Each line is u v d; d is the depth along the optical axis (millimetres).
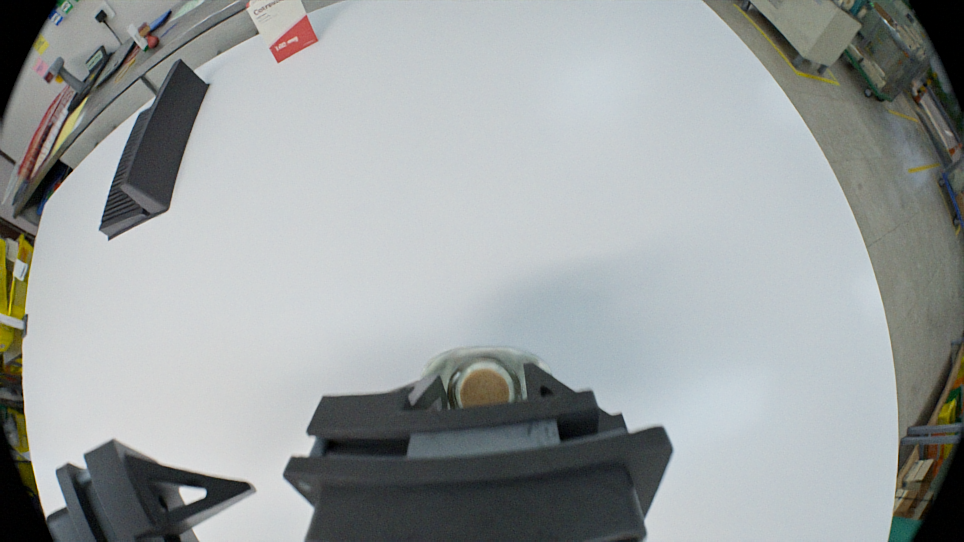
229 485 83
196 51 477
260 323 299
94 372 277
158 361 286
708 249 312
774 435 251
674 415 267
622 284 304
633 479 73
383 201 333
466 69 386
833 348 271
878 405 238
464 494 71
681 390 273
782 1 1373
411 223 325
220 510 83
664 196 329
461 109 365
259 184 347
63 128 416
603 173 338
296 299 306
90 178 395
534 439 81
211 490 76
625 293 301
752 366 275
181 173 364
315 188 341
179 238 332
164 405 271
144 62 409
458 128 357
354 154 352
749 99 381
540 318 297
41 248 357
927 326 983
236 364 287
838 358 267
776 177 339
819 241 312
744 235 316
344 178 343
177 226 337
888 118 1621
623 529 54
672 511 239
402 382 283
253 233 328
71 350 284
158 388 276
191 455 256
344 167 347
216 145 373
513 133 353
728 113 369
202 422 268
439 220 325
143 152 292
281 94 392
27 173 361
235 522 236
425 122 361
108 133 495
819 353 272
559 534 57
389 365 287
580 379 281
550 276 307
